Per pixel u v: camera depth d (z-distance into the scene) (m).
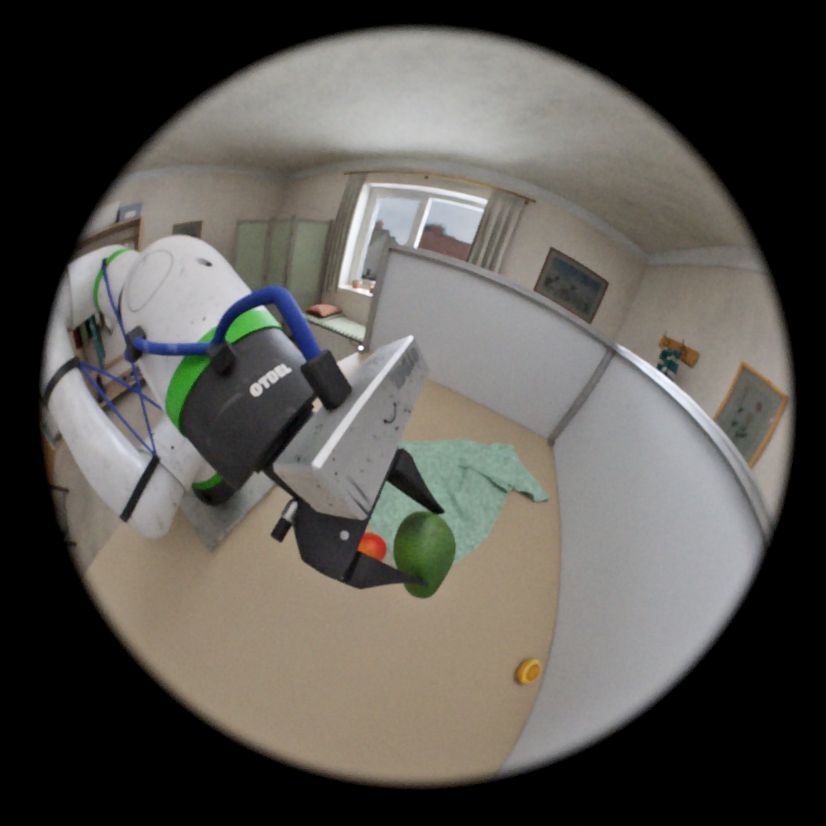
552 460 0.903
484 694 0.165
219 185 0.813
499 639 0.296
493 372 0.996
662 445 0.312
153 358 0.053
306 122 0.450
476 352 0.982
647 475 0.333
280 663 0.153
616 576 0.260
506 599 0.389
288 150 0.815
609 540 0.357
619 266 1.065
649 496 0.296
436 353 1.063
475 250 1.482
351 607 0.316
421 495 0.196
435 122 0.545
